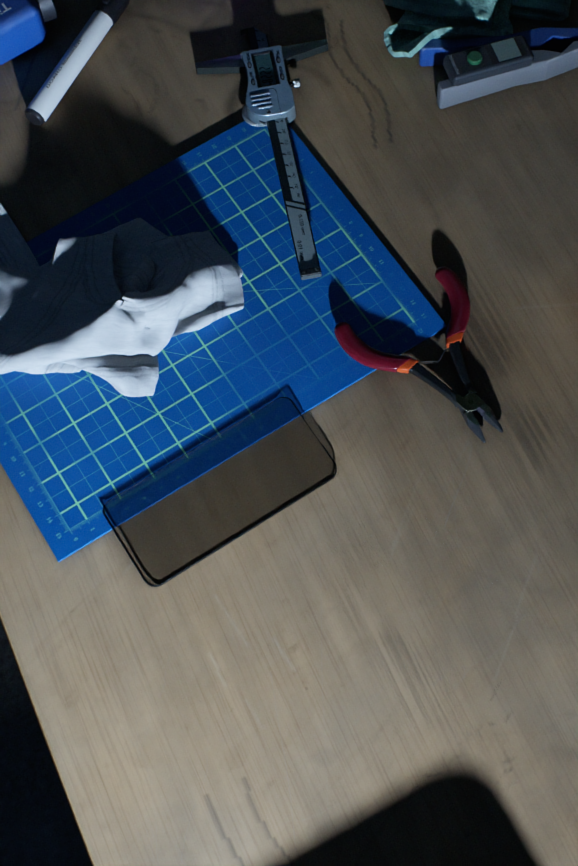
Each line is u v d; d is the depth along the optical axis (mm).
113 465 863
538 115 957
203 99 977
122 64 994
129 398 882
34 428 877
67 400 883
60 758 794
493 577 824
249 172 947
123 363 881
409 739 788
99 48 1001
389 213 931
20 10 968
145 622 824
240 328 898
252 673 808
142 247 920
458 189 936
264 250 921
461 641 810
